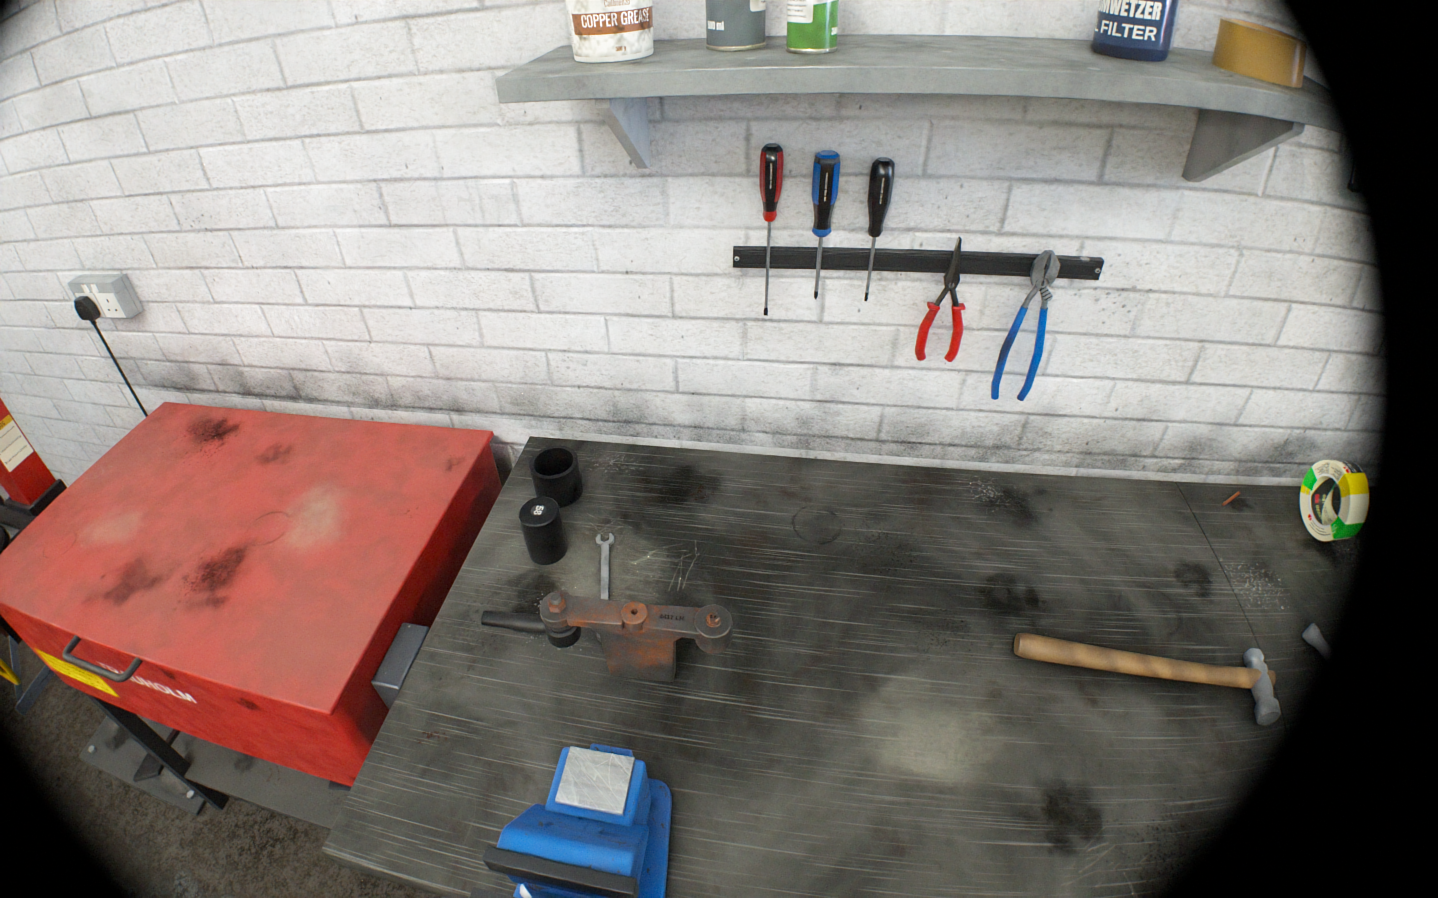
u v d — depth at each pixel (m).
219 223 1.071
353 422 1.224
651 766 0.687
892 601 0.836
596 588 0.890
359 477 1.093
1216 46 0.559
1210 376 0.873
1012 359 0.929
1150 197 0.756
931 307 0.881
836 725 0.707
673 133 0.839
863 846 0.599
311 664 0.797
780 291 0.942
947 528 0.928
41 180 1.095
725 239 0.911
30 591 0.901
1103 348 0.887
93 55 0.921
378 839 0.631
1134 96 0.517
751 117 0.808
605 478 1.069
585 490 1.049
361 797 0.669
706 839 0.619
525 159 0.900
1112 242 0.800
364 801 0.665
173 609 0.875
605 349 1.066
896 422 1.036
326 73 0.878
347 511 1.026
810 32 0.604
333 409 1.288
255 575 0.924
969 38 0.678
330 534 0.987
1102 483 0.968
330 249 1.057
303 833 1.379
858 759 0.673
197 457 1.166
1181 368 0.877
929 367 0.965
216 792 1.402
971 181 0.797
